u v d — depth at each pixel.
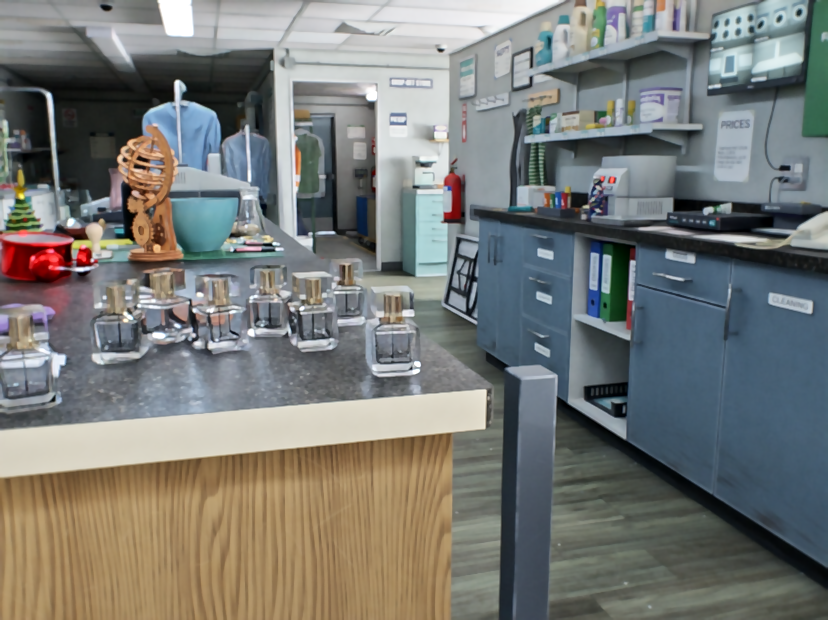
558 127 3.882
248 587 0.670
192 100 11.762
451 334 5.053
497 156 5.211
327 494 0.675
